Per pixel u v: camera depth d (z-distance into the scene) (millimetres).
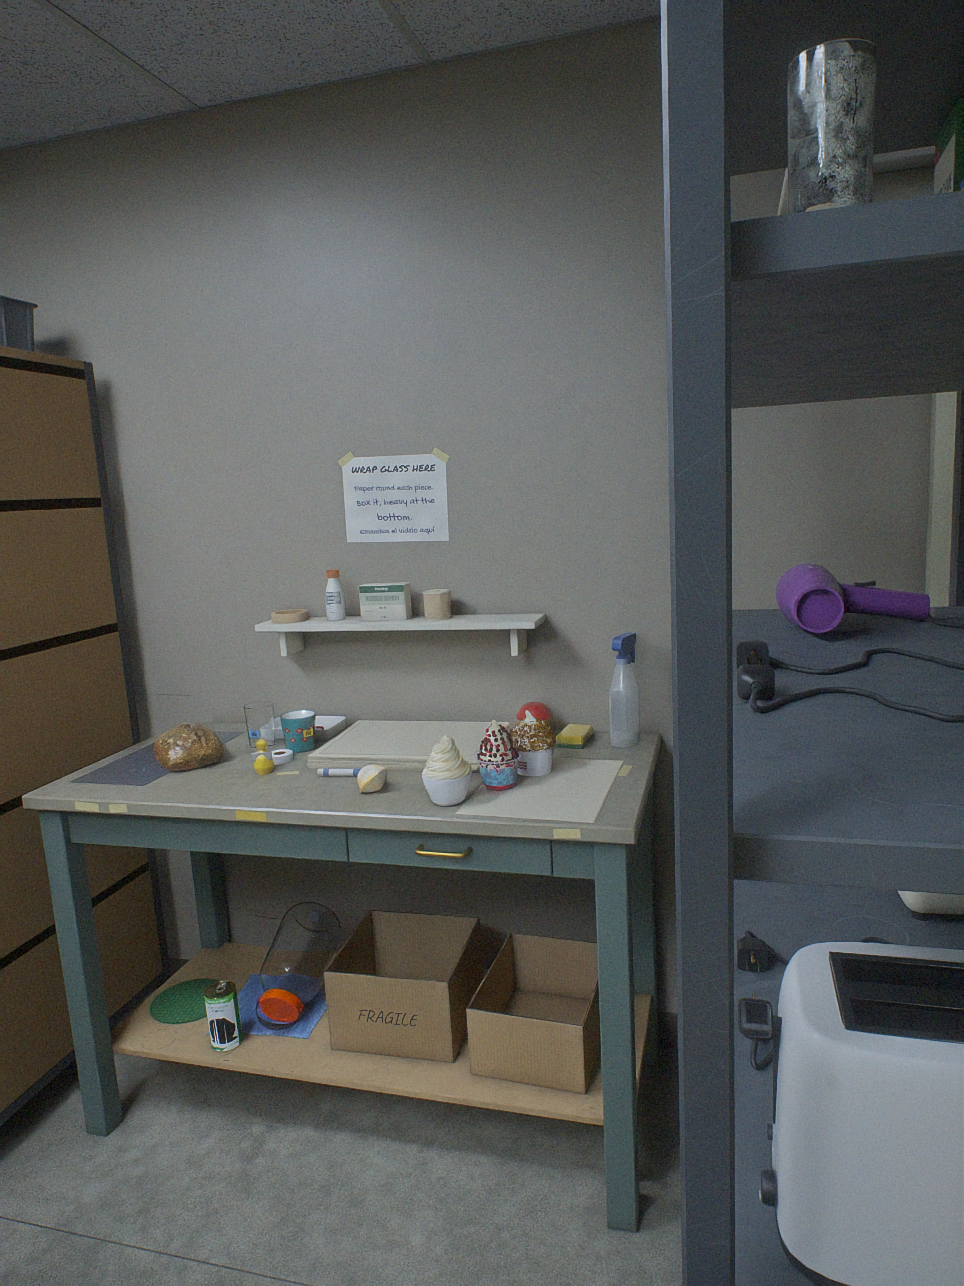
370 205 2084
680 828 487
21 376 2060
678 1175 1854
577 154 1938
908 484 1878
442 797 1689
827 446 1908
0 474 1999
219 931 2520
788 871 507
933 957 674
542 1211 1781
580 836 1572
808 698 808
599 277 1973
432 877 2374
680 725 476
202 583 2402
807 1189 601
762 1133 758
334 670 2340
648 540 2050
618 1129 1683
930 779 582
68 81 1979
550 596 2140
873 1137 571
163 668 2489
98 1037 2035
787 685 862
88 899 2005
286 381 2226
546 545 2119
